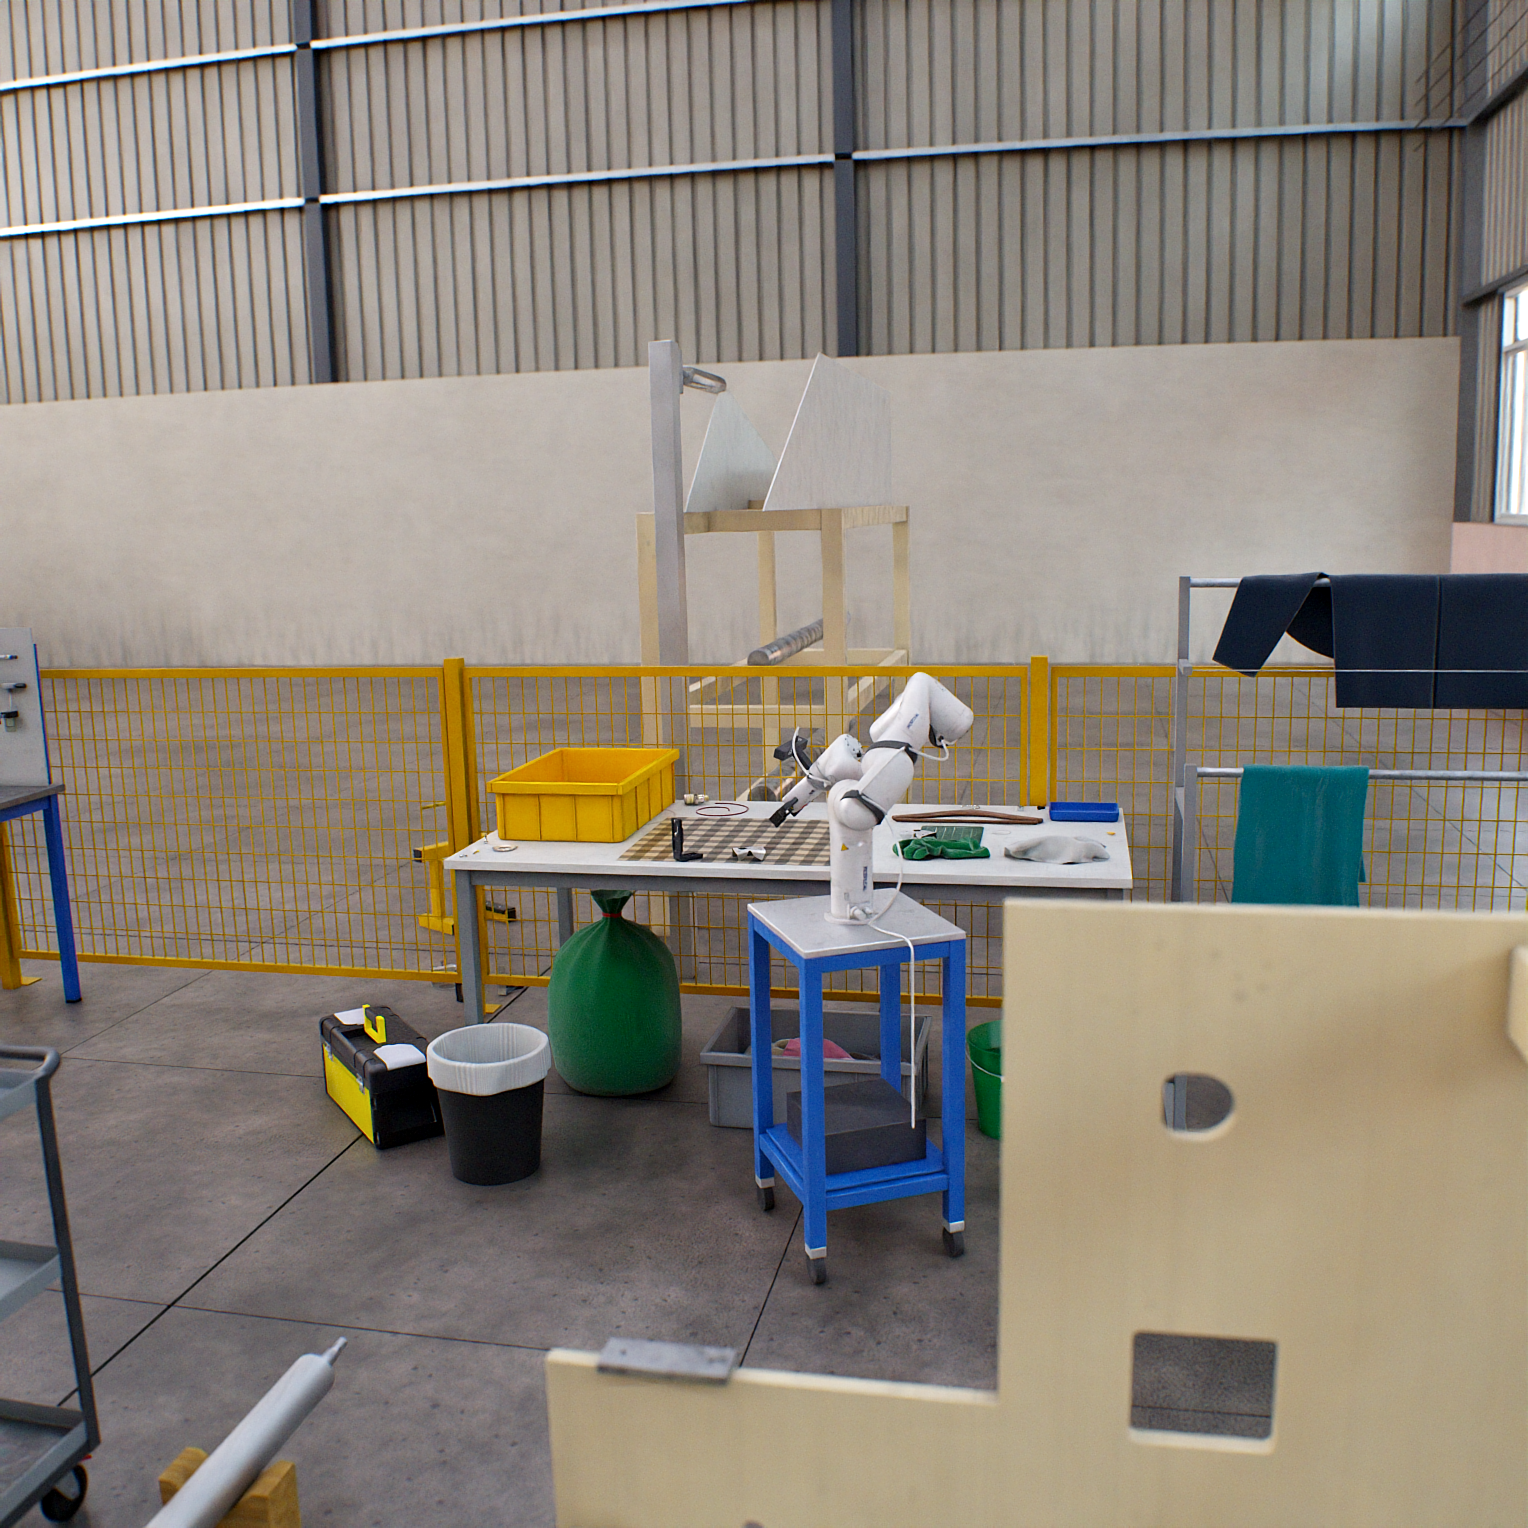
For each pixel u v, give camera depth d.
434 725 11.886
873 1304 3.122
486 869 3.901
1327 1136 1.605
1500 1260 1.589
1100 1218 1.677
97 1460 2.620
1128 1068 1.638
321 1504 2.501
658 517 5.057
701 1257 3.340
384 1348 2.989
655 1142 3.961
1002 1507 1.771
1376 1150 1.596
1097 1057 1.644
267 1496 2.274
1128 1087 1.642
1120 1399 1.713
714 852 3.930
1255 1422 2.664
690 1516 1.866
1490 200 13.383
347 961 5.637
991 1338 2.978
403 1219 3.549
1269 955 1.583
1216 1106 4.088
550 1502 2.503
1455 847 6.971
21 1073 2.352
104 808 8.777
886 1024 3.565
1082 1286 1.697
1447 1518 1.656
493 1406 2.785
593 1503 1.894
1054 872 3.630
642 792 4.262
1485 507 13.655
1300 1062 1.597
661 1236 3.443
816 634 6.682
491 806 8.554
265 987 5.341
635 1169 3.800
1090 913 1.616
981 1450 1.763
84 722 12.646
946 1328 3.020
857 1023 4.297
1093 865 3.689
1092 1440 1.730
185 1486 2.253
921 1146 3.314
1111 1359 1.706
